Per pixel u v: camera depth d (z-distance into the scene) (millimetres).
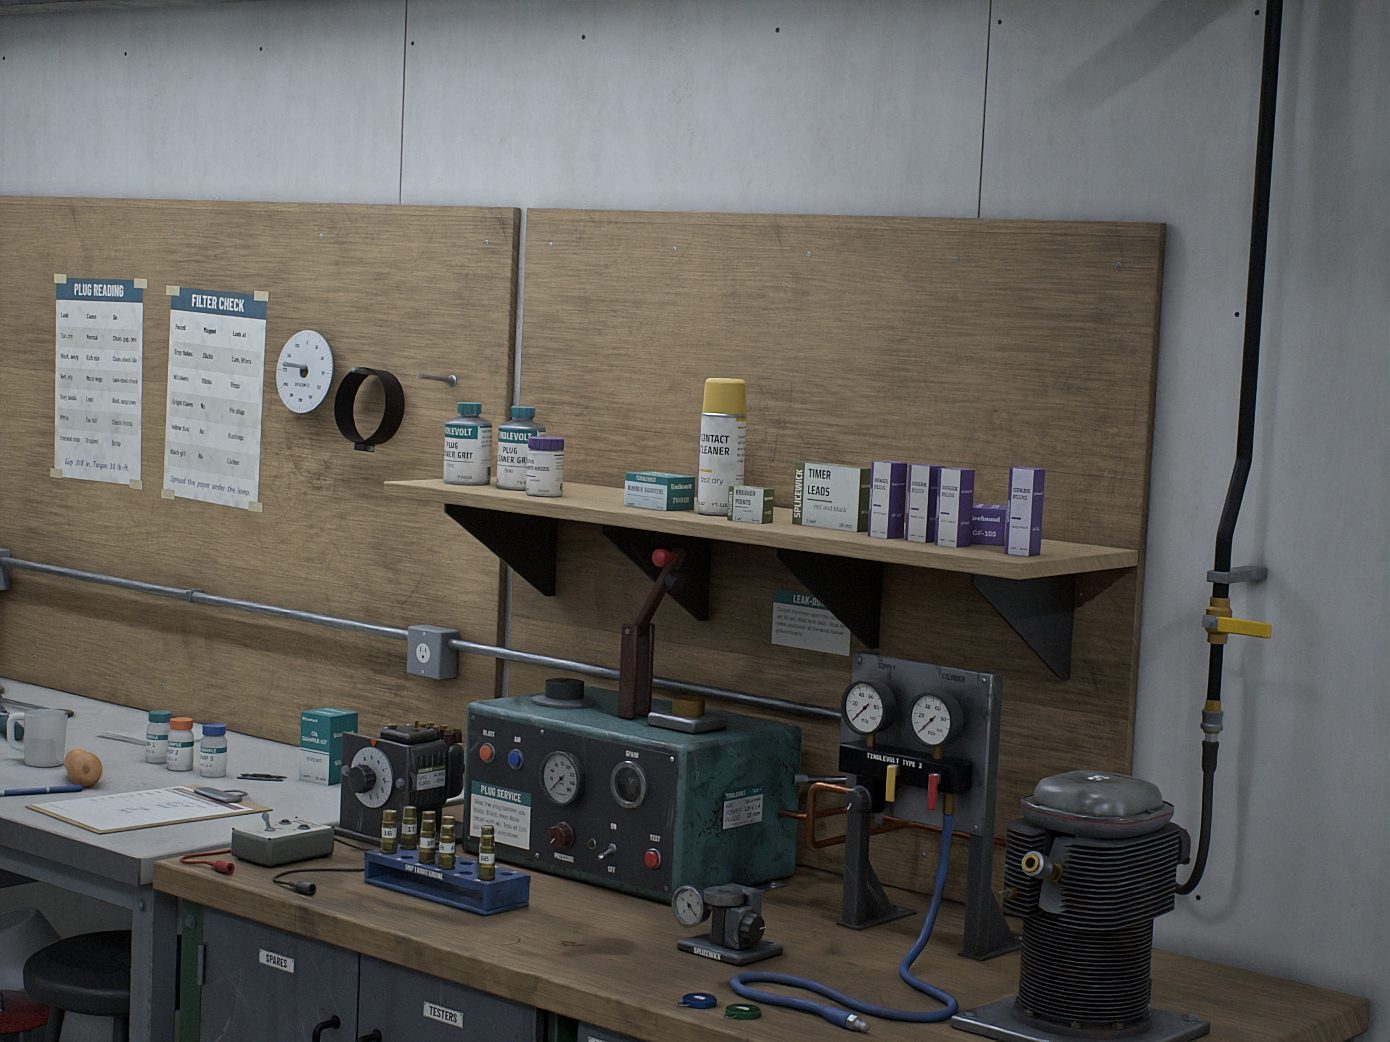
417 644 4306
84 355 4957
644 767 3571
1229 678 3375
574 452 4110
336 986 3470
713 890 3317
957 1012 3102
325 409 4502
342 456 4478
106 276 4900
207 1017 3658
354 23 4436
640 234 3995
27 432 5093
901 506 3441
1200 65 3361
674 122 3966
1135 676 3458
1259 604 3341
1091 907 2922
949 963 3326
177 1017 4895
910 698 3393
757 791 3661
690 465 3950
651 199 4005
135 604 4888
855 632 3677
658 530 3599
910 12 3663
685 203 3959
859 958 3330
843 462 3754
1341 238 3241
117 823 3896
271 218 4574
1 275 5127
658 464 3993
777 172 3837
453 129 4288
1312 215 3266
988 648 3601
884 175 3707
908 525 3416
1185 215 3386
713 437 3634
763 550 3862
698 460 3938
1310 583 3291
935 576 3655
